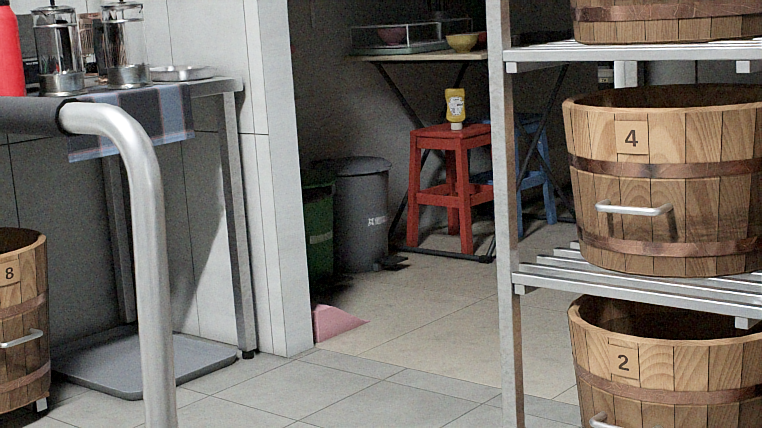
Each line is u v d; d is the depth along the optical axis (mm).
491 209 4627
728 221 1647
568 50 1624
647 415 1731
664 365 1692
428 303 3312
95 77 3100
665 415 1717
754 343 1680
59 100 861
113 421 2530
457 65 4461
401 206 4095
